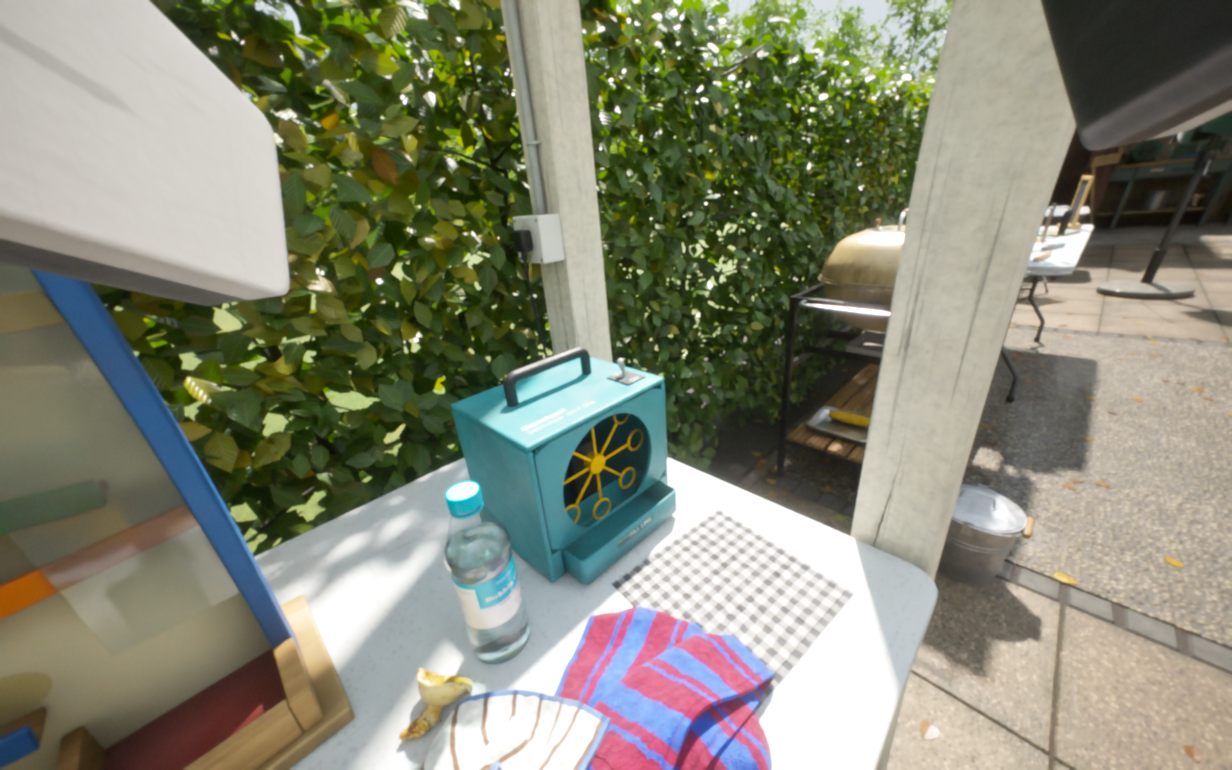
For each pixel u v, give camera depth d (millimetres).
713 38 1307
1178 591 1342
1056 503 1681
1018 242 402
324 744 427
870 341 1854
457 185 975
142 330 720
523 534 574
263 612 445
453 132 1464
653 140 1164
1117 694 1102
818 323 2346
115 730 430
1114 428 2107
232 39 730
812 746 393
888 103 2237
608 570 588
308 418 788
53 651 390
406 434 1101
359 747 421
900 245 1416
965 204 418
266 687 461
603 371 666
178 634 442
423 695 421
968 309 442
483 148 1066
